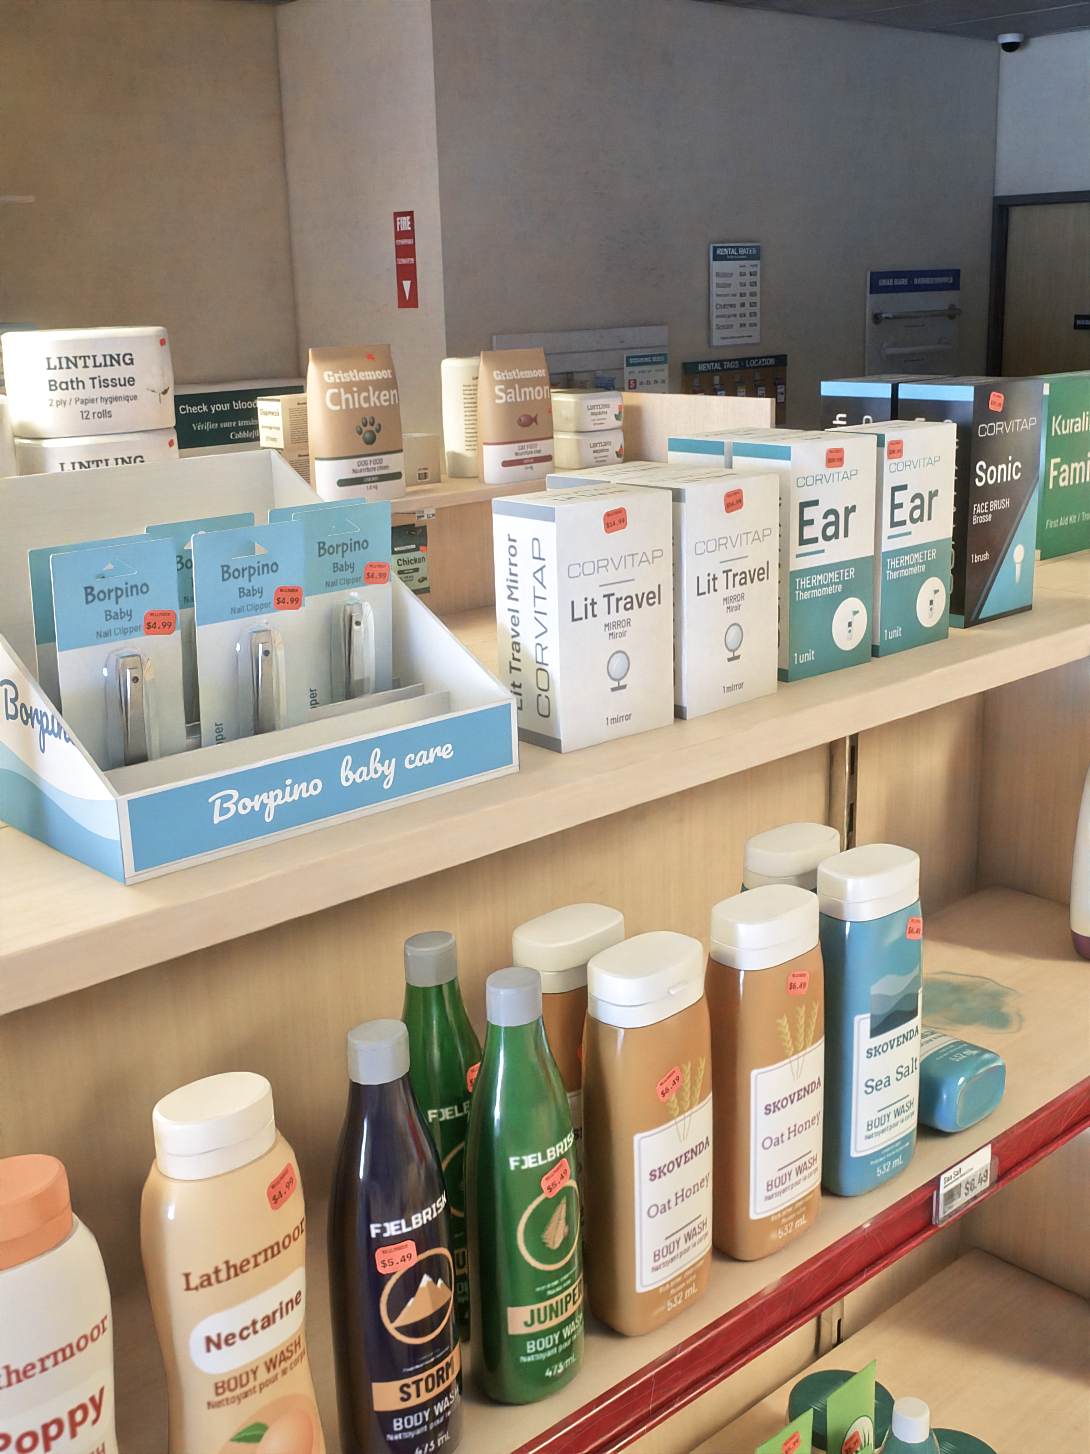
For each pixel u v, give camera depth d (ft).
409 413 19.810
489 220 19.129
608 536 3.174
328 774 2.790
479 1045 2.825
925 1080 3.500
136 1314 3.002
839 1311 4.838
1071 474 5.172
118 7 18.792
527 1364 2.691
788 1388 4.672
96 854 2.616
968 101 24.999
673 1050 2.774
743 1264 3.099
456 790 2.996
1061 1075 3.784
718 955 2.972
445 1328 2.526
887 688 3.662
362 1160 2.415
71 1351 2.061
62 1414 2.070
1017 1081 3.763
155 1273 2.201
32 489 3.147
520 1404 2.723
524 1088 2.592
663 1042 2.754
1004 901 4.834
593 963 2.765
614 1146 2.776
